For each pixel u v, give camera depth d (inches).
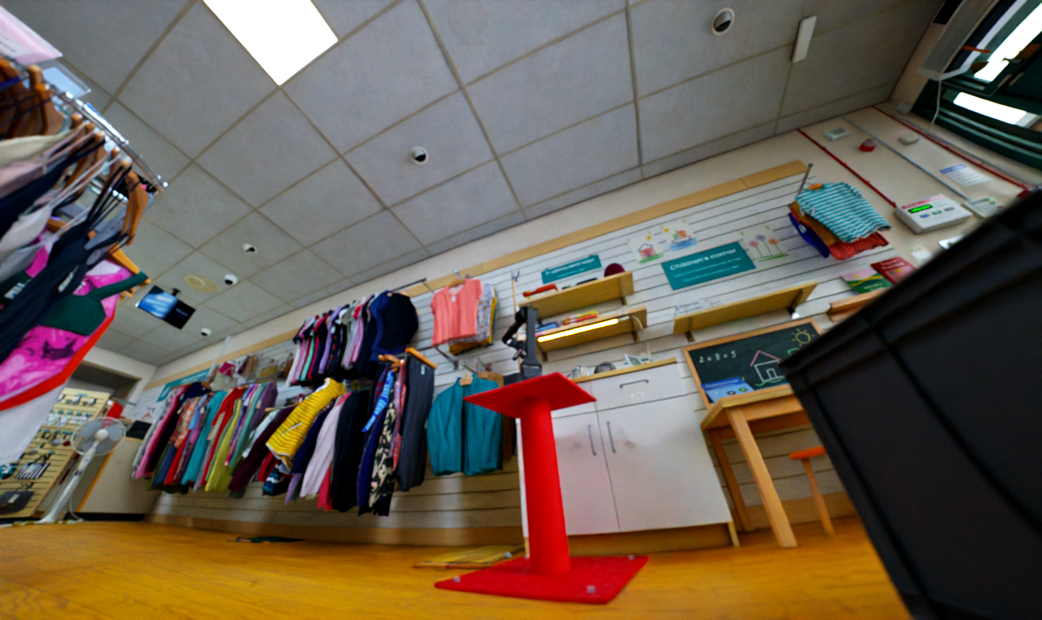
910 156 71.26
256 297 151.77
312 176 99.00
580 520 47.50
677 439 48.15
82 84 67.75
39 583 27.76
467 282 94.82
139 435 129.35
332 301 151.23
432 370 89.66
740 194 87.41
